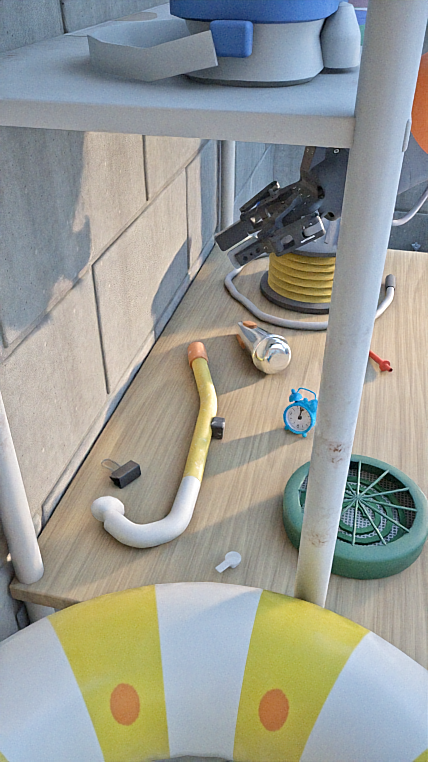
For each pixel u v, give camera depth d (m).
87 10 0.628
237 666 0.456
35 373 0.631
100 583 0.634
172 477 0.756
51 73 0.417
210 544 0.674
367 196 0.330
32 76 0.409
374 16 0.287
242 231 0.748
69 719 0.433
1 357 0.573
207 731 0.455
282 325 1.037
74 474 0.768
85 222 0.696
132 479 0.747
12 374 0.587
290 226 0.674
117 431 0.826
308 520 0.485
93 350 0.769
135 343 0.920
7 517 0.575
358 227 0.340
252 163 1.623
